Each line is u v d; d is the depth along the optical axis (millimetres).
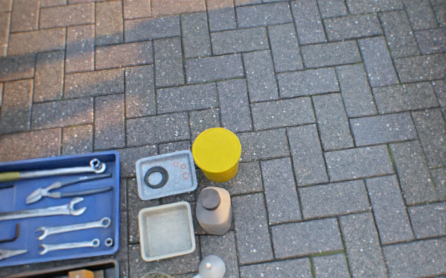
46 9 1401
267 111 1235
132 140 1204
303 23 1363
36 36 1357
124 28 1367
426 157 1172
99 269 1055
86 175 1158
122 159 1181
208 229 1024
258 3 1399
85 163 1165
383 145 1186
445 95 1247
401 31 1344
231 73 1289
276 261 1066
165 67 1302
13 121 1234
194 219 1110
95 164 1129
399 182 1145
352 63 1302
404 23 1356
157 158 1154
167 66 1304
